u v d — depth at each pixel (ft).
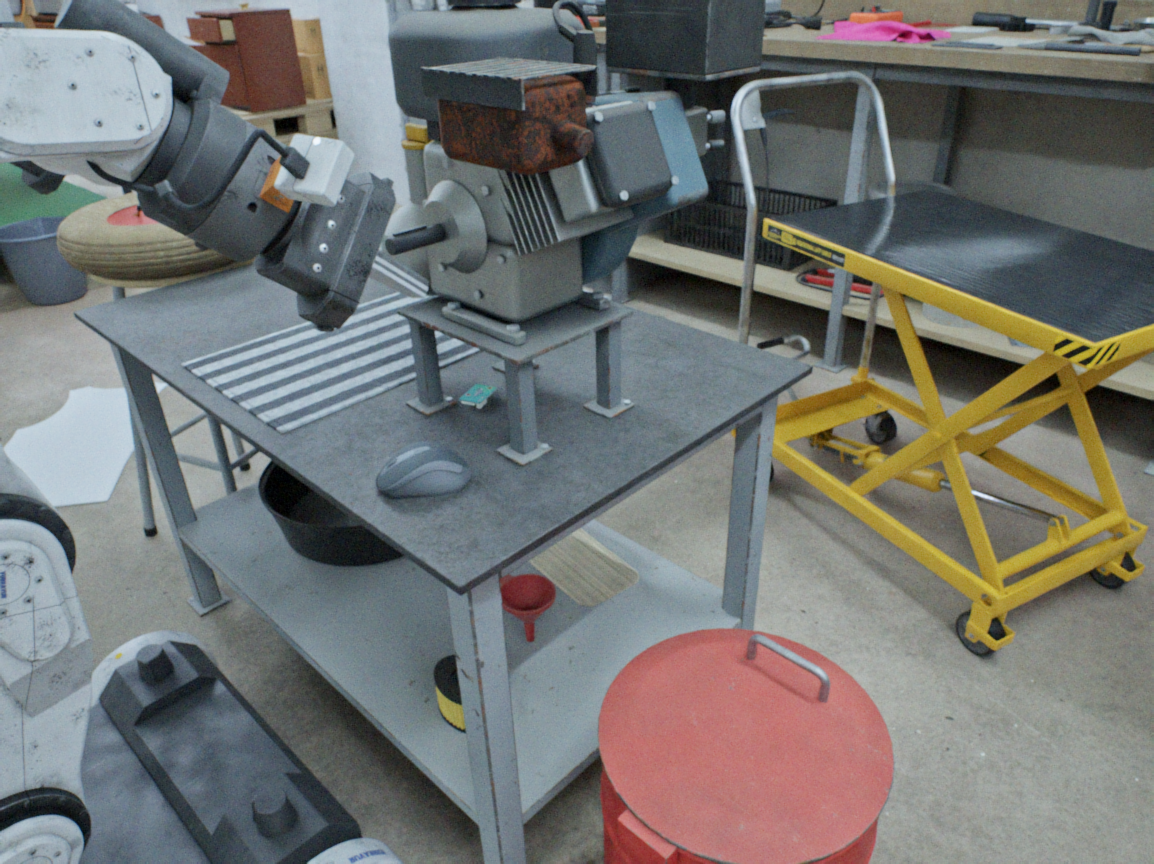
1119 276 4.372
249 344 3.934
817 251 5.069
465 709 2.966
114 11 1.621
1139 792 4.040
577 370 3.638
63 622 2.632
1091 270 4.460
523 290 2.867
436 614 4.317
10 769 2.817
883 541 5.816
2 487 2.513
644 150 2.488
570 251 2.972
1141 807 3.969
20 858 2.784
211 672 4.025
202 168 1.687
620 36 2.750
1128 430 7.055
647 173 2.490
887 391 6.733
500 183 2.683
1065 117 7.867
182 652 4.073
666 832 2.478
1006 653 4.868
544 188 2.560
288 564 4.698
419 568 4.645
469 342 2.928
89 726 3.843
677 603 4.351
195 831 3.324
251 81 13.519
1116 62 5.506
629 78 8.943
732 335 8.965
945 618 5.136
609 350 3.165
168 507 4.946
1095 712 4.474
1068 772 4.153
